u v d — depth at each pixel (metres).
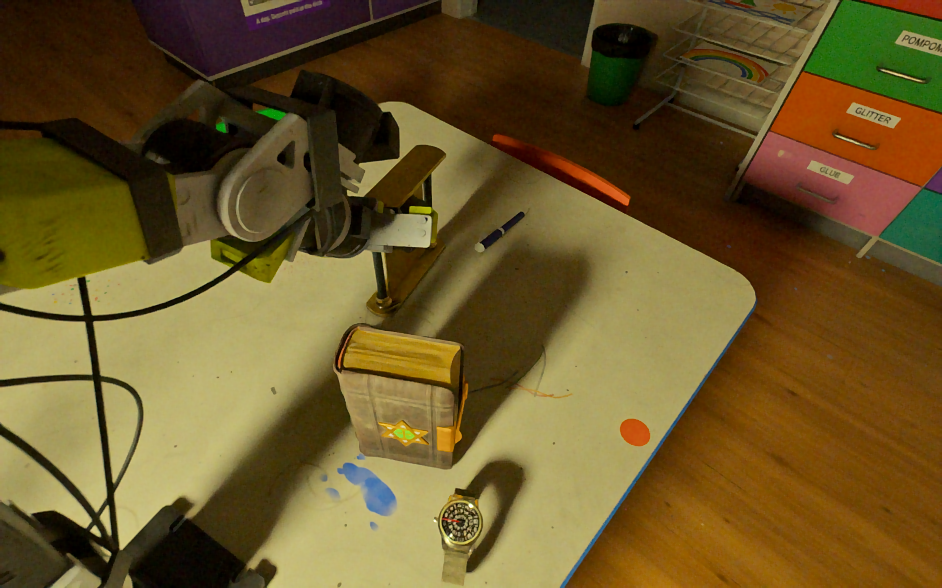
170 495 0.467
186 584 0.410
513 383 0.554
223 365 0.563
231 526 0.450
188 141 0.256
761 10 1.609
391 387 0.374
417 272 0.658
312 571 0.427
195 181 0.237
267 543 0.441
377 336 0.402
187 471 0.482
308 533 0.447
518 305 0.631
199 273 0.658
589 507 0.466
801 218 1.662
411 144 0.875
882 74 1.273
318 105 0.312
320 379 0.553
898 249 1.516
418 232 0.421
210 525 0.450
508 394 0.545
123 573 0.300
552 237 0.718
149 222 0.219
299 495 0.469
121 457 0.490
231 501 0.464
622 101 2.188
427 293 0.642
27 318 0.603
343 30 2.437
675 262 0.688
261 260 0.300
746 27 1.905
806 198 1.562
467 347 0.586
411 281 0.647
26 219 0.178
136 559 0.422
